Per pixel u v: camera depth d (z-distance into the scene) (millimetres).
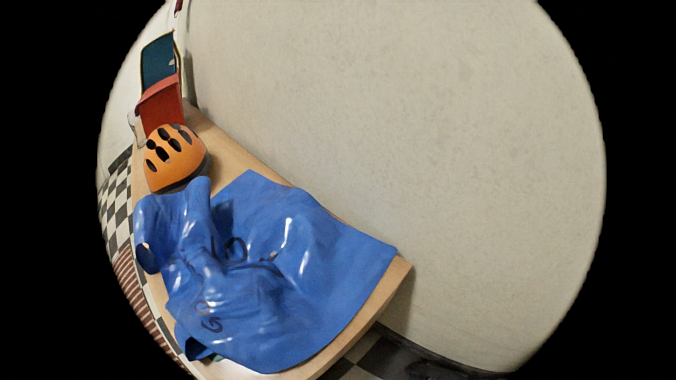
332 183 327
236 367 140
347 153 274
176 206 258
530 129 123
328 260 259
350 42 189
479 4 96
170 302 158
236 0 253
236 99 415
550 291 145
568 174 107
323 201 371
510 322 213
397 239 295
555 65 78
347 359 508
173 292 189
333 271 253
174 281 201
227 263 235
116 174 1030
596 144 67
